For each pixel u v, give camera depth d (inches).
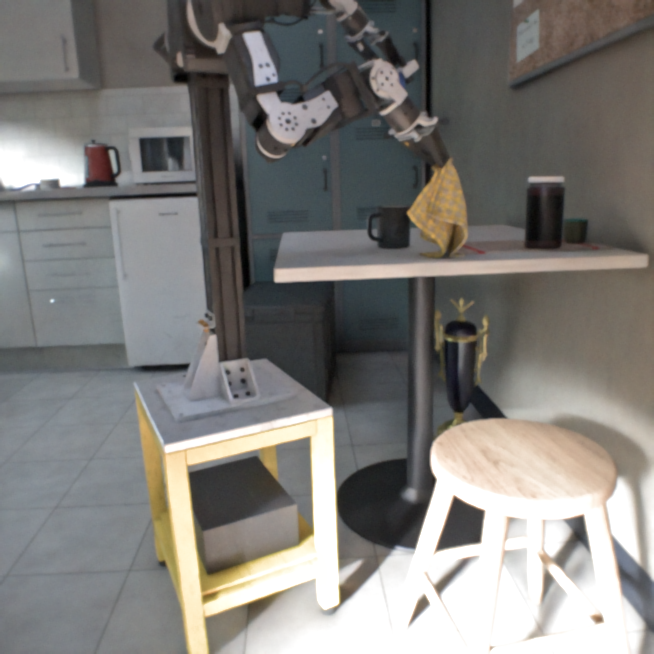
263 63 32.75
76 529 58.94
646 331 42.88
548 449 36.39
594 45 46.58
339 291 114.10
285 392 44.25
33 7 102.27
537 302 62.99
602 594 34.19
